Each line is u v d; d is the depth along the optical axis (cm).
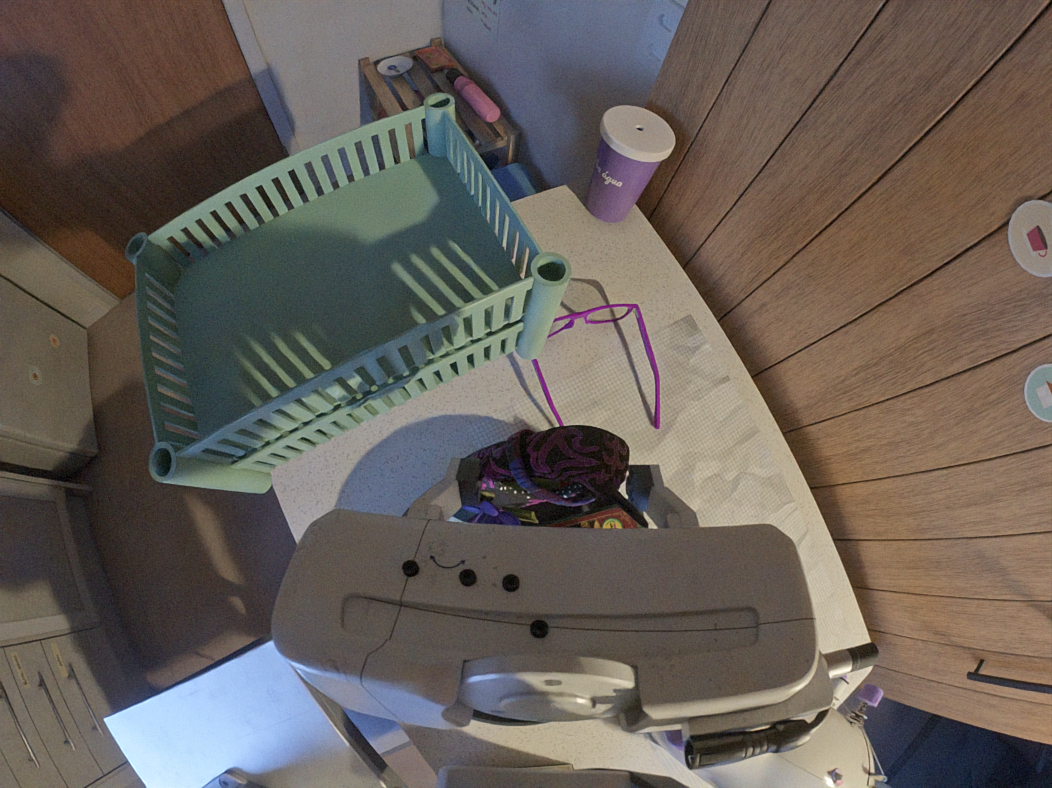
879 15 18.0
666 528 15.6
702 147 45.1
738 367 53.3
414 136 34.5
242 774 28.1
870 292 33.6
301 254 32.9
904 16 16.2
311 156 30.1
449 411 47.3
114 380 110.2
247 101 91.5
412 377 33.0
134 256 24.9
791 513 48.4
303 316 31.4
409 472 44.9
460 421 47.2
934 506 32.9
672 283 55.6
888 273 30.7
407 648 11.2
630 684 10.2
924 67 17.5
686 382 51.7
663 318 53.8
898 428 35.7
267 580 102.4
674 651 11.4
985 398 24.4
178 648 89.6
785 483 49.5
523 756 36.7
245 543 104.4
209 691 30.9
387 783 31.7
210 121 88.8
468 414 47.5
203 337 29.8
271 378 29.7
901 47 18.2
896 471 37.5
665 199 56.6
